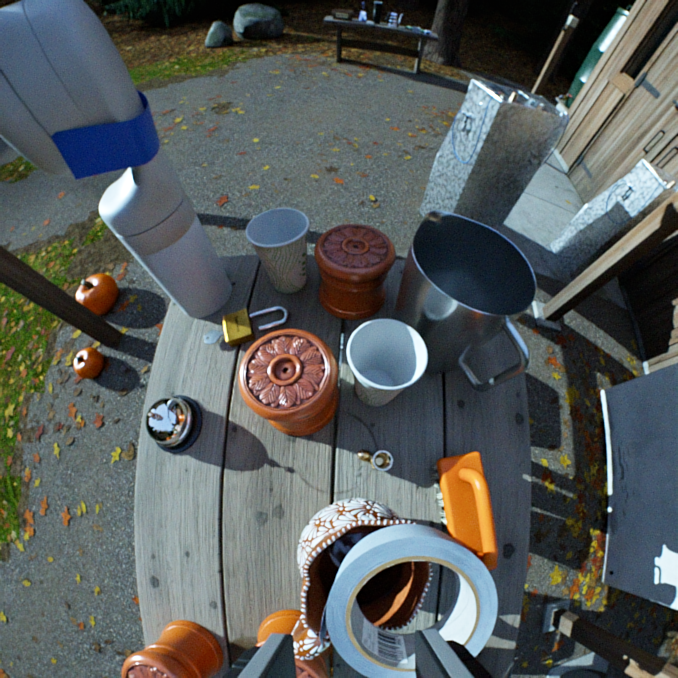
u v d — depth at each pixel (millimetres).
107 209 142
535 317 1352
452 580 340
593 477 1279
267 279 360
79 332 1041
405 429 356
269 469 331
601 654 771
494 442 369
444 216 223
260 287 358
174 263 230
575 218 1181
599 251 1169
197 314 332
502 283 270
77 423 995
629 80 817
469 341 258
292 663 71
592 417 1320
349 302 333
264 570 316
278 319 355
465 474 296
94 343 1047
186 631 274
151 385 323
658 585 833
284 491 330
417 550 151
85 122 74
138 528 299
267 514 325
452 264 291
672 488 846
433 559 150
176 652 230
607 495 1277
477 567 149
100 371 1029
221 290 323
